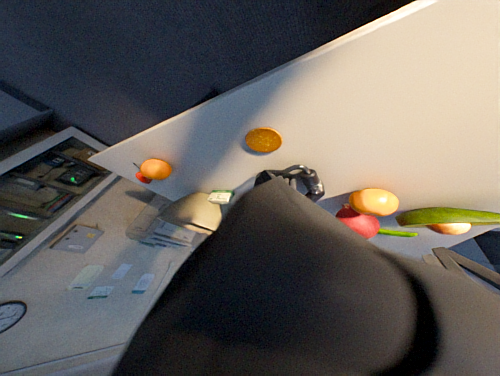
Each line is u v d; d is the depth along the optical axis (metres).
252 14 0.542
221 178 0.341
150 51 0.726
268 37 0.587
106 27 0.679
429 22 0.091
